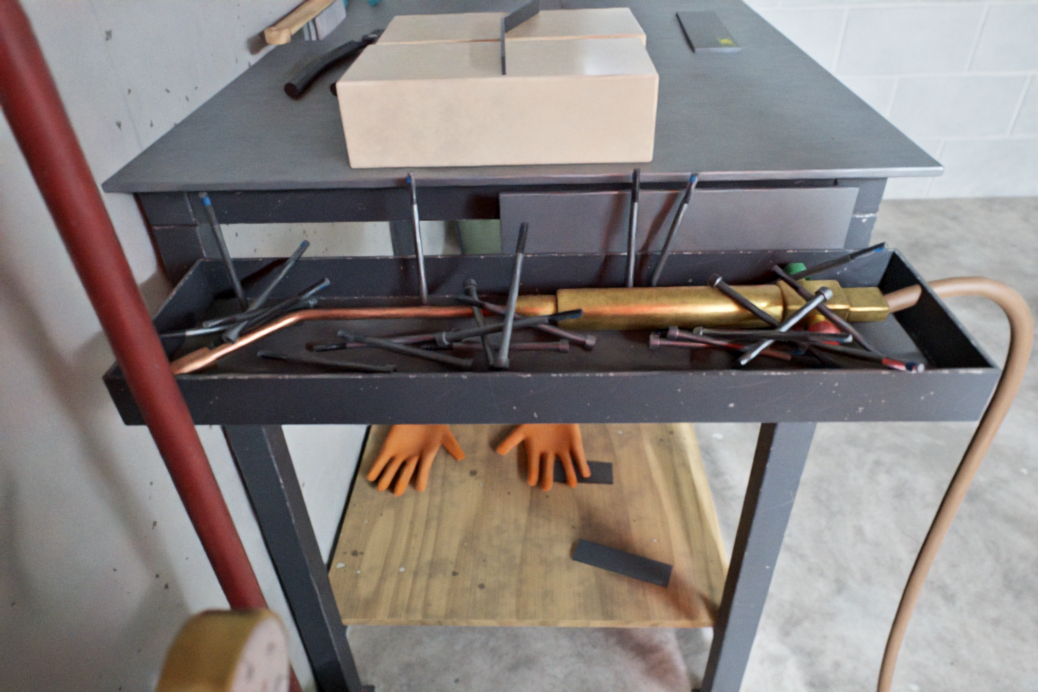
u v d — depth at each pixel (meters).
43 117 0.279
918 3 2.098
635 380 0.422
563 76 0.493
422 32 0.620
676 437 1.238
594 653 1.130
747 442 1.507
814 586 1.217
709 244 0.538
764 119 0.597
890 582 1.218
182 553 0.644
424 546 1.065
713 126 0.587
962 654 1.109
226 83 0.742
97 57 0.529
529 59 0.533
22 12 0.266
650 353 0.496
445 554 1.052
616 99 0.500
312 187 0.526
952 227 2.271
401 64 0.533
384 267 0.553
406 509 1.125
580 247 0.543
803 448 0.701
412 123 0.514
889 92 2.246
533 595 0.990
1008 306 0.493
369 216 0.566
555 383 0.425
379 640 1.161
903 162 0.512
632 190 0.503
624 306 0.500
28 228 0.457
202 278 0.555
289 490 0.775
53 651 0.476
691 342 0.493
